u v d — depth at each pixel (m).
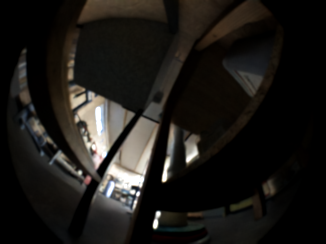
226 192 0.235
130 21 0.313
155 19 0.292
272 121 0.050
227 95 0.398
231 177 0.135
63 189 0.265
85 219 0.085
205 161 0.106
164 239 0.109
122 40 0.402
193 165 0.127
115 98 0.666
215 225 0.359
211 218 0.807
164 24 0.322
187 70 0.508
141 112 0.652
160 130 0.363
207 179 0.141
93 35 0.351
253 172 0.124
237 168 0.111
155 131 3.340
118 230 0.203
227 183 0.159
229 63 0.155
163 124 0.403
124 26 0.336
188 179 0.145
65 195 0.211
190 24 0.244
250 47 0.071
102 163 0.278
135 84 0.580
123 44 0.420
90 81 0.601
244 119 0.067
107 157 0.308
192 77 0.394
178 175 0.153
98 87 0.627
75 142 0.085
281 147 0.063
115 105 2.986
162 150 0.288
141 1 0.125
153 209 0.135
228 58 0.153
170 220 0.227
